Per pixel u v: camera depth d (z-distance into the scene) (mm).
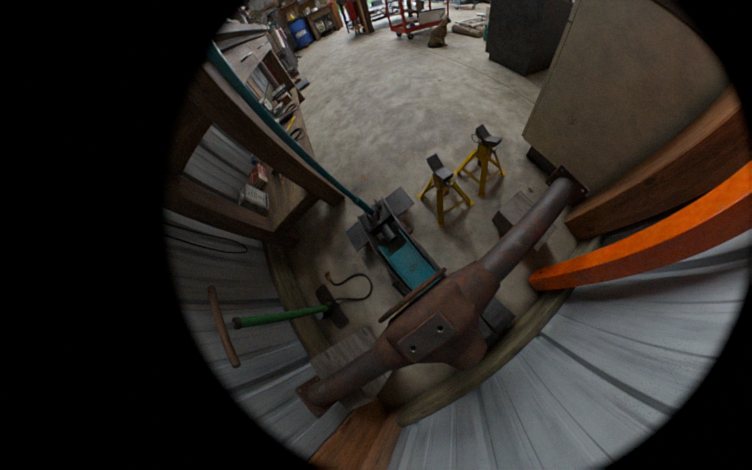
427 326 244
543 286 588
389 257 583
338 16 2320
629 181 400
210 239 242
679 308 132
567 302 506
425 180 842
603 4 167
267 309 371
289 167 445
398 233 747
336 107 1085
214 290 135
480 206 799
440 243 736
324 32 2501
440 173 545
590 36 272
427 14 1392
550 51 1114
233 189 462
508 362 445
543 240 607
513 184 844
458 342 256
